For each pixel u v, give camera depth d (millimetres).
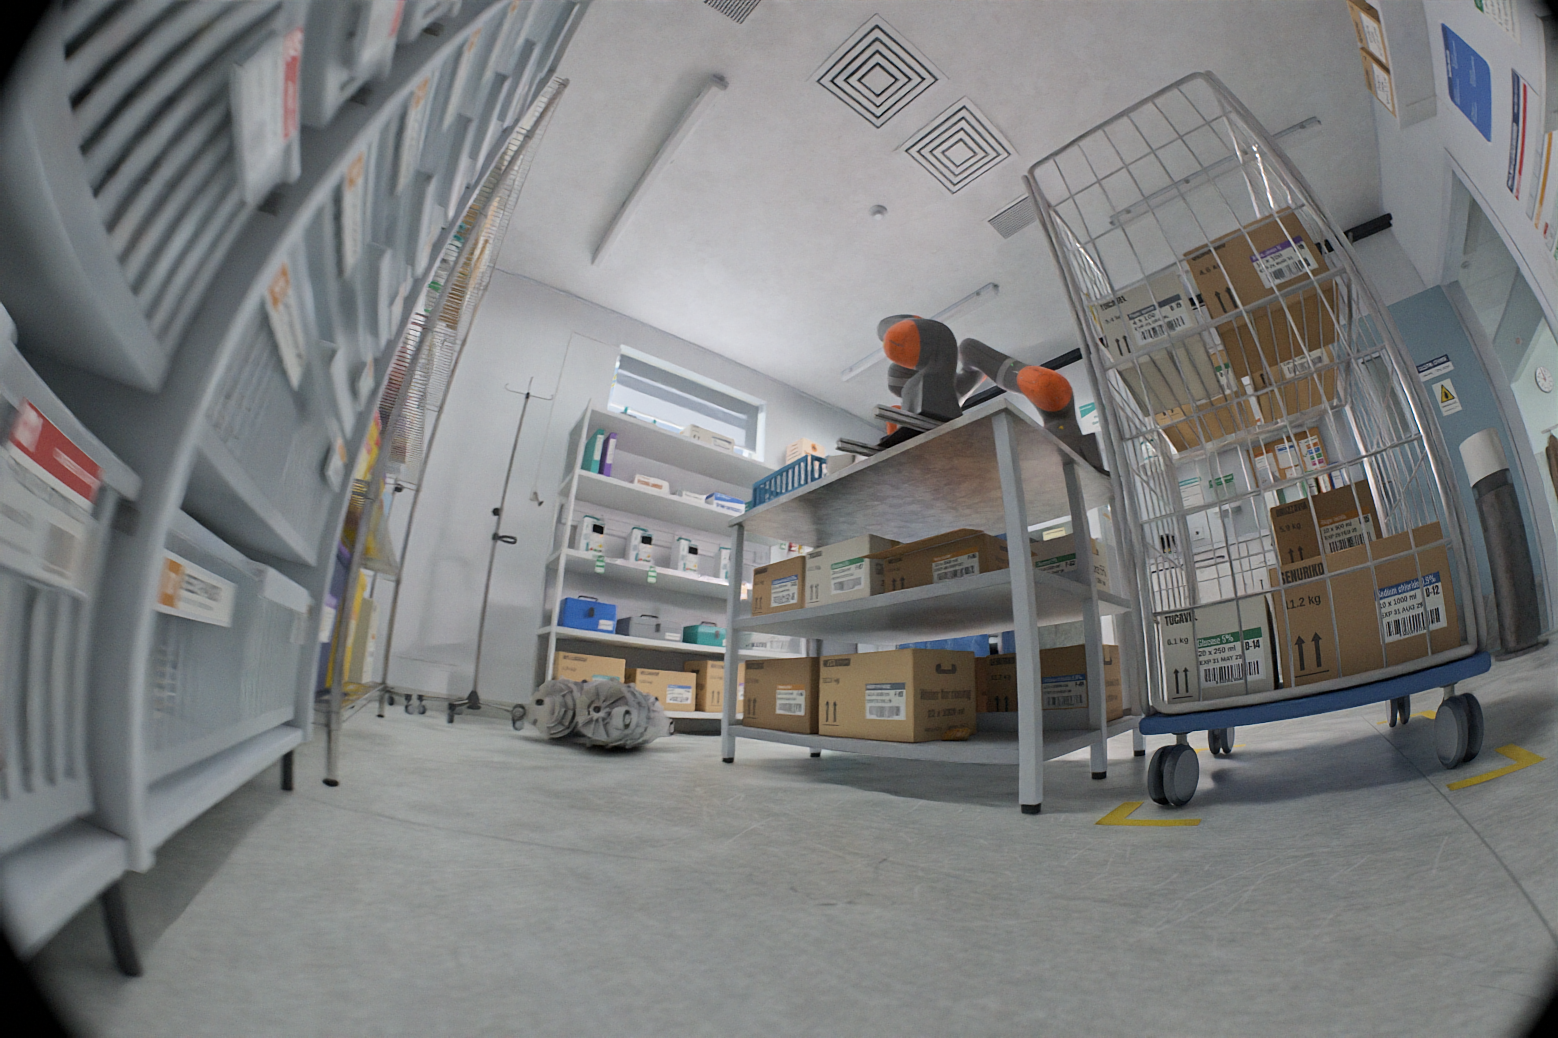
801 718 1620
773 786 1364
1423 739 541
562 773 1261
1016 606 1084
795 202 2688
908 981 342
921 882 600
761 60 1866
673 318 3665
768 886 595
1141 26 1407
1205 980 230
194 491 313
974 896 531
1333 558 659
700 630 3023
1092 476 1563
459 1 317
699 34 1725
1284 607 679
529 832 701
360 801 609
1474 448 983
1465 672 354
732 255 3086
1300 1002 144
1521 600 692
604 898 499
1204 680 816
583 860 620
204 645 330
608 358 3455
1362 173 1563
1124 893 452
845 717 1477
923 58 1808
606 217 2741
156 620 289
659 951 388
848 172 2479
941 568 1387
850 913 506
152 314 160
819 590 1718
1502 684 529
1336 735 917
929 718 1315
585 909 458
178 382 177
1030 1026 245
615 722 1644
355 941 248
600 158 2340
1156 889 437
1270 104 1498
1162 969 270
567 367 3238
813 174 2500
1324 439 2166
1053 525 3015
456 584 2494
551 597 2830
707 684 2900
